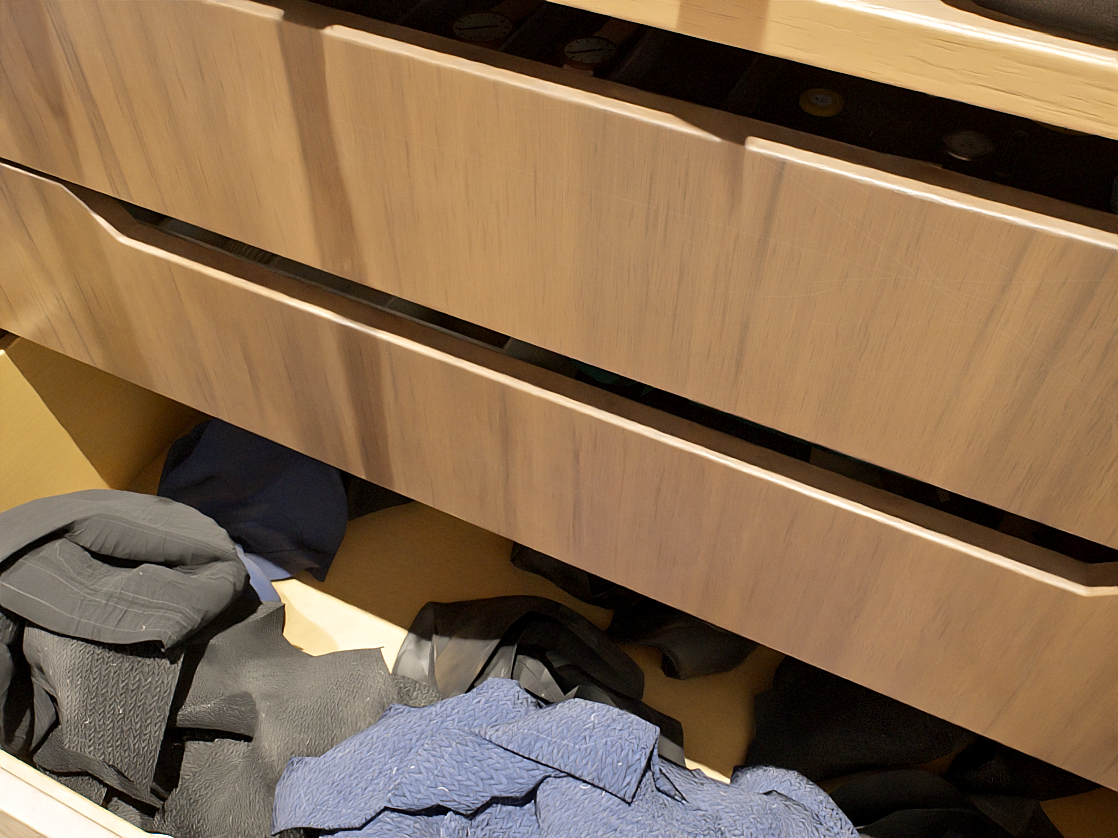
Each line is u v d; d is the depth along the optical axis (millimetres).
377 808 558
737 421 566
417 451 589
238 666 703
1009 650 476
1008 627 465
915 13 304
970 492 418
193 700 679
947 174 345
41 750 735
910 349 382
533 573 866
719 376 437
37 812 536
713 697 812
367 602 866
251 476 870
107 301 630
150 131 496
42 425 821
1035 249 332
